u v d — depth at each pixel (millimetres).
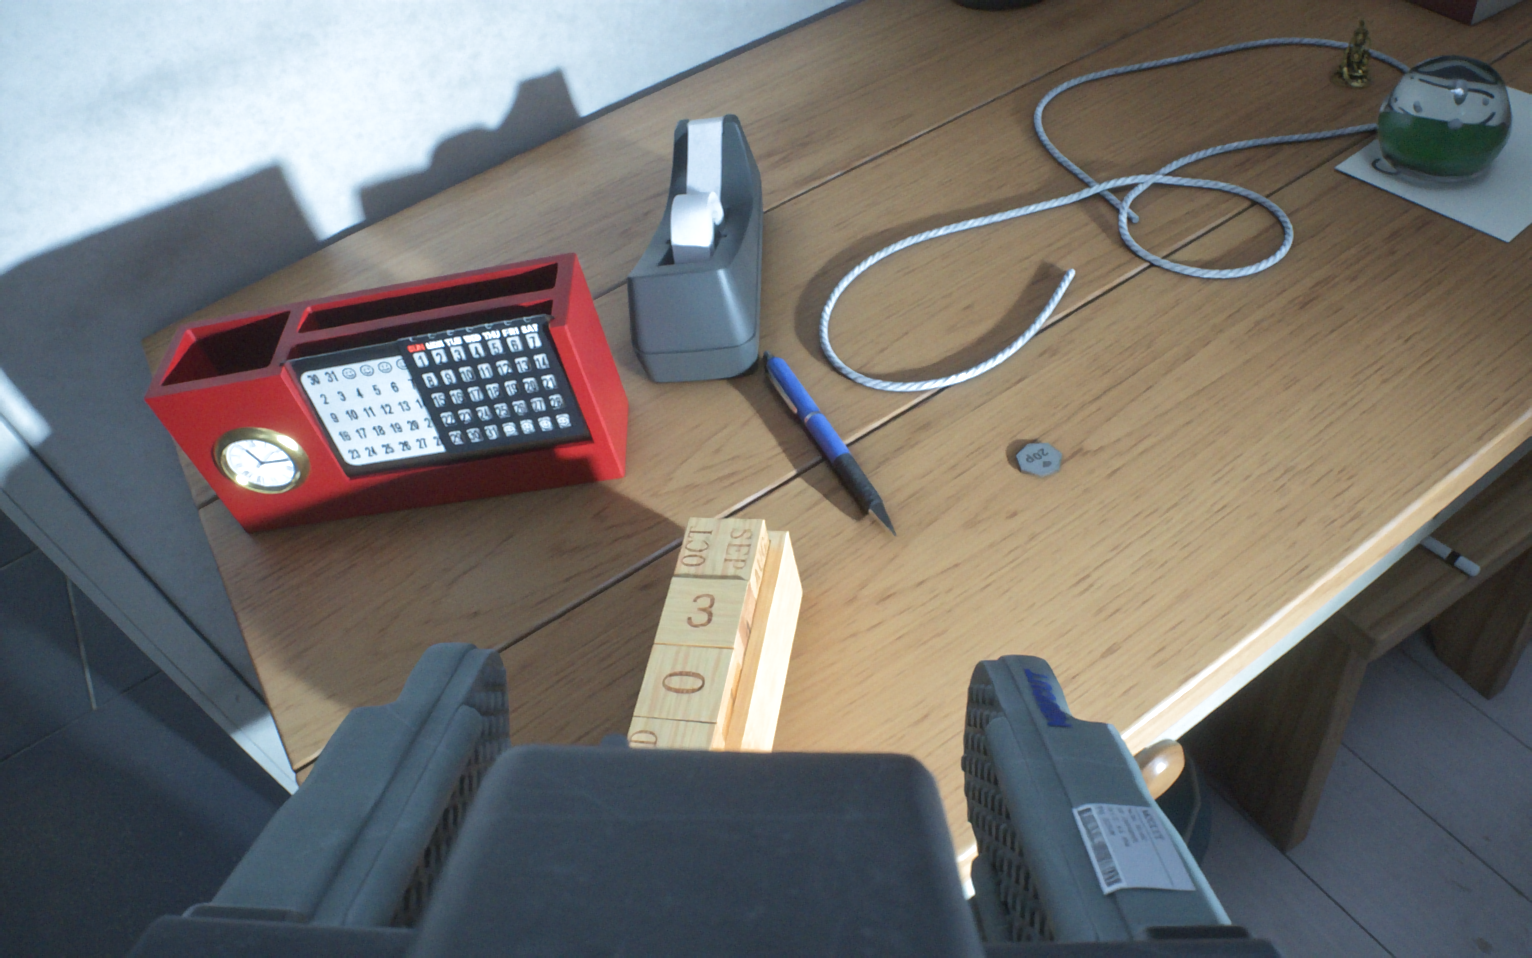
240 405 489
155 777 1352
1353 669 858
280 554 540
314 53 671
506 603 497
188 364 513
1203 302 559
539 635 482
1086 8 792
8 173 611
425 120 737
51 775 1378
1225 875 1073
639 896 61
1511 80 654
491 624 490
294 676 487
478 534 528
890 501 502
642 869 64
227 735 1381
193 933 87
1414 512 456
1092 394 527
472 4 708
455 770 136
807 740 427
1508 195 579
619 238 678
